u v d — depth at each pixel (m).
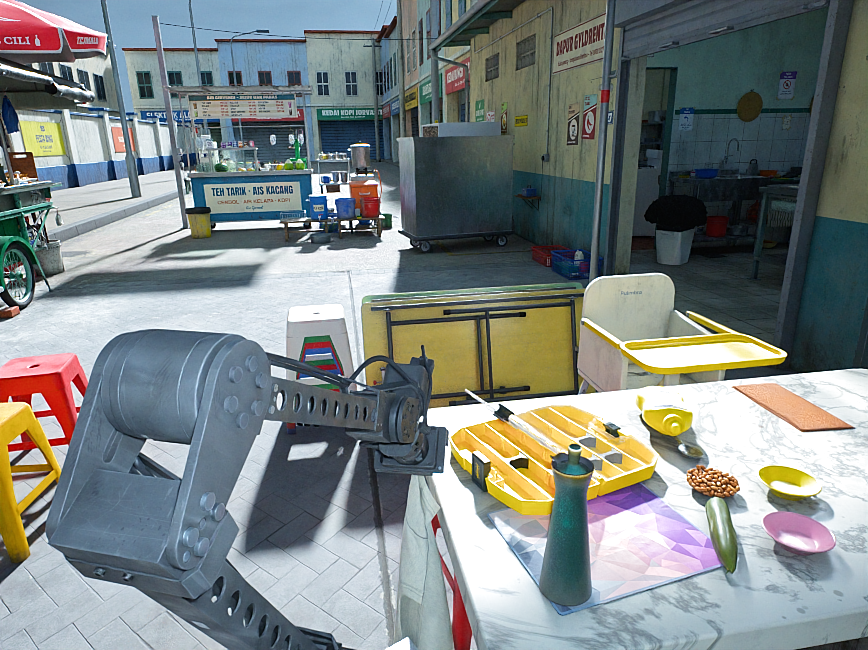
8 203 5.219
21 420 2.078
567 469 0.727
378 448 0.864
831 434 1.182
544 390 3.051
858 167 2.940
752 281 5.539
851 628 0.755
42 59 6.730
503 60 8.475
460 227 7.195
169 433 0.335
